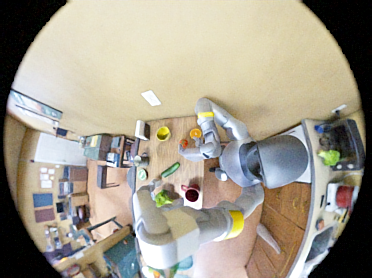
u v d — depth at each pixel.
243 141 0.283
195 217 0.085
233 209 0.142
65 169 1.563
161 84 0.331
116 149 1.044
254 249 0.594
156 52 0.190
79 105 0.365
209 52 0.187
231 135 0.316
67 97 0.257
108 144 1.078
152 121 0.684
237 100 0.391
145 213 0.091
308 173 0.299
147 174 0.569
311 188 0.249
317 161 0.245
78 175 1.872
